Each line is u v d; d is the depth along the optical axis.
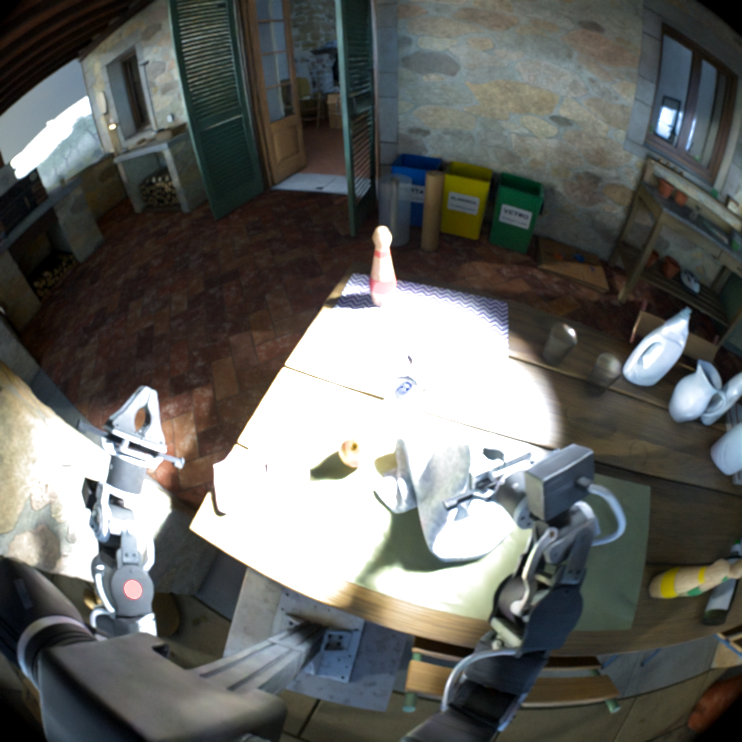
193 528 0.528
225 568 1.089
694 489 0.481
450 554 0.475
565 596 0.204
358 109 1.795
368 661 0.565
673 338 0.547
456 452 0.483
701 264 1.727
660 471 0.535
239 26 1.651
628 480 0.539
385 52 1.704
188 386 1.652
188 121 1.940
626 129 1.397
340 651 0.563
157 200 3.199
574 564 0.216
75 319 2.105
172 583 0.842
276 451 0.633
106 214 3.637
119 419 0.324
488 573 0.472
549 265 2.153
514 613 0.232
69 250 2.628
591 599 0.400
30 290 2.113
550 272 2.151
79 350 1.869
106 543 0.270
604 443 0.602
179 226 2.860
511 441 0.629
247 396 1.609
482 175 2.249
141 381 1.678
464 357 0.760
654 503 0.492
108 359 1.796
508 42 1.321
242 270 2.260
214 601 0.991
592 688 0.245
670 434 0.587
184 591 0.914
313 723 0.662
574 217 2.186
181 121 2.649
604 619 0.364
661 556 0.410
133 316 2.044
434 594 0.458
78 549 0.463
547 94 1.528
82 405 1.567
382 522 0.545
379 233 0.703
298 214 2.744
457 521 0.508
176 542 0.853
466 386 0.712
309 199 2.931
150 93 2.341
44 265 2.569
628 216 1.877
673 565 0.386
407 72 1.803
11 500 0.293
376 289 0.813
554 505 0.240
